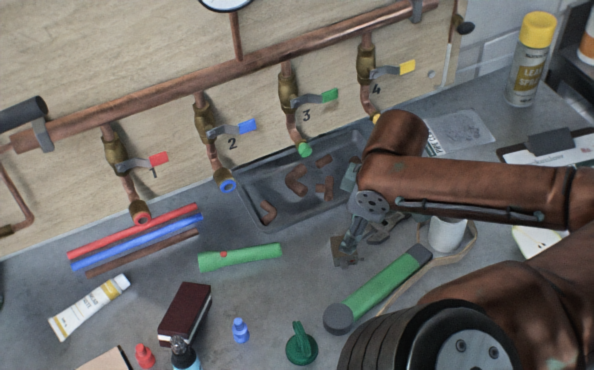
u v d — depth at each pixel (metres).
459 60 1.422
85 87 0.889
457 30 1.040
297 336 1.057
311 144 1.336
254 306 1.141
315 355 1.066
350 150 1.361
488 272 0.479
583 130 1.359
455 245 1.177
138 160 0.934
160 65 0.918
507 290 0.458
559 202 0.707
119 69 0.893
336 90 1.000
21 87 0.846
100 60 0.870
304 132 1.153
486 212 0.747
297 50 0.946
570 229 0.709
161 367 1.078
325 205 1.232
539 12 1.296
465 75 1.469
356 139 1.371
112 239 1.238
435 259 1.154
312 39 0.951
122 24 0.847
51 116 0.898
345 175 0.970
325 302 1.138
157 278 1.190
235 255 1.177
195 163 1.087
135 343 1.109
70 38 0.828
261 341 1.097
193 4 0.873
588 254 0.531
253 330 1.111
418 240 1.183
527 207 0.726
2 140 0.890
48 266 1.222
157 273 1.197
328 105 1.131
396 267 1.145
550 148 1.324
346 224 1.244
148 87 0.935
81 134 0.941
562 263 0.521
